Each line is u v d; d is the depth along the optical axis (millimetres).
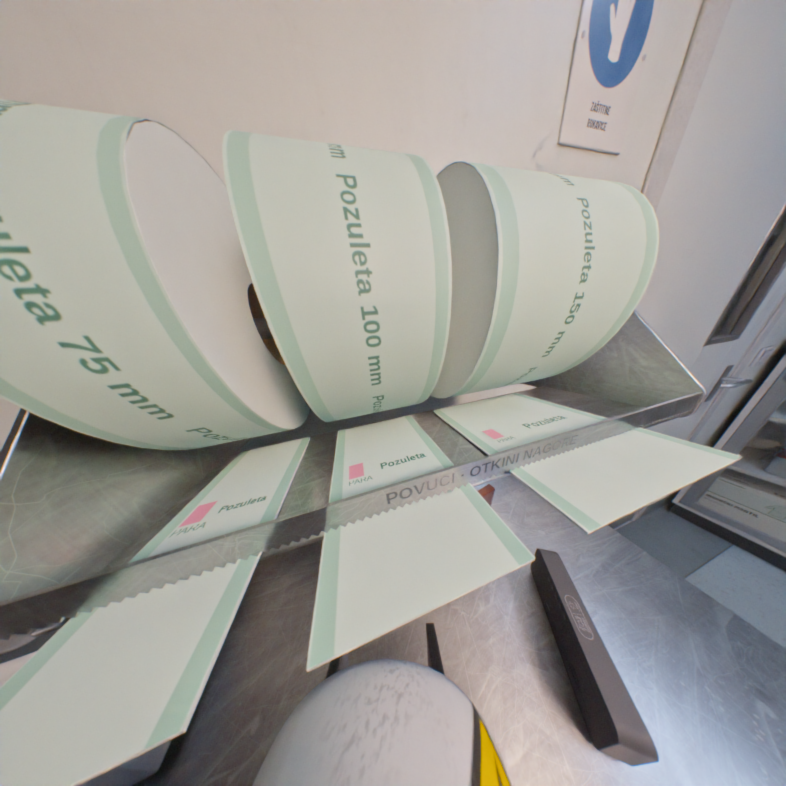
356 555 83
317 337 88
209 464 164
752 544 936
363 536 91
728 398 851
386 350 102
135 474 112
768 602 787
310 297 80
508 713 206
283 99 189
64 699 54
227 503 121
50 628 73
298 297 78
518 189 101
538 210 101
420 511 100
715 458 113
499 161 261
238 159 70
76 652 63
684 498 1102
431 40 202
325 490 127
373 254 82
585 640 205
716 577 876
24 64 147
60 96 156
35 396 70
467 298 128
